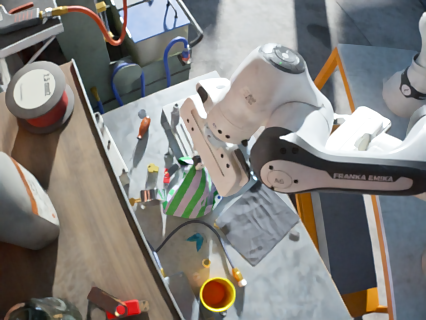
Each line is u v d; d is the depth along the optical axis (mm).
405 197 986
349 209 1586
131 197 946
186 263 902
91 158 435
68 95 459
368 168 411
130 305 371
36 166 424
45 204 367
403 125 1074
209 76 1099
